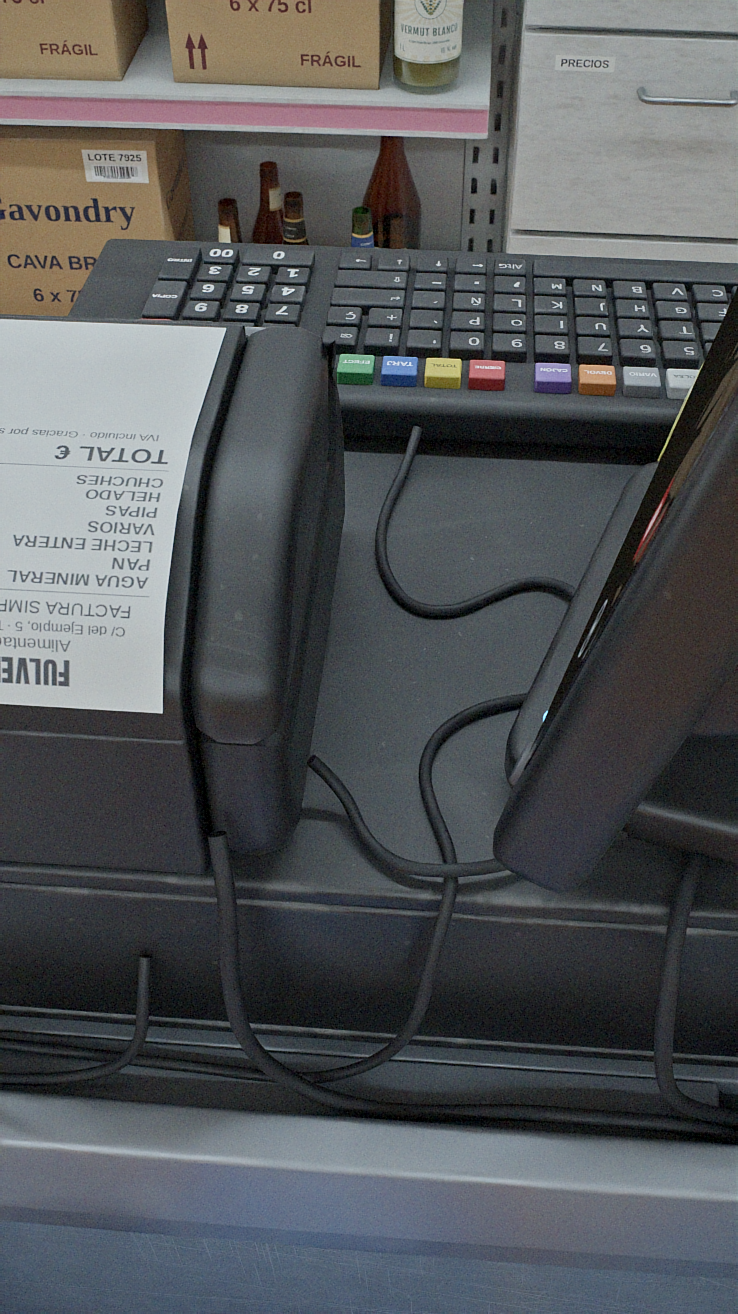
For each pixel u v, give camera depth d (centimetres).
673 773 43.3
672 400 57.9
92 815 41.3
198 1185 47.7
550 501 56.8
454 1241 48.7
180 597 37.5
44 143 170.6
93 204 176.3
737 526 26.0
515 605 52.4
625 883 43.4
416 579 53.4
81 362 42.1
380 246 192.1
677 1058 49.3
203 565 37.8
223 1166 46.8
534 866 35.6
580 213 172.7
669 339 60.9
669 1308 53.0
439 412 57.9
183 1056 50.6
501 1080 49.9
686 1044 48.5
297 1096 49.5
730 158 165.9
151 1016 50.4
